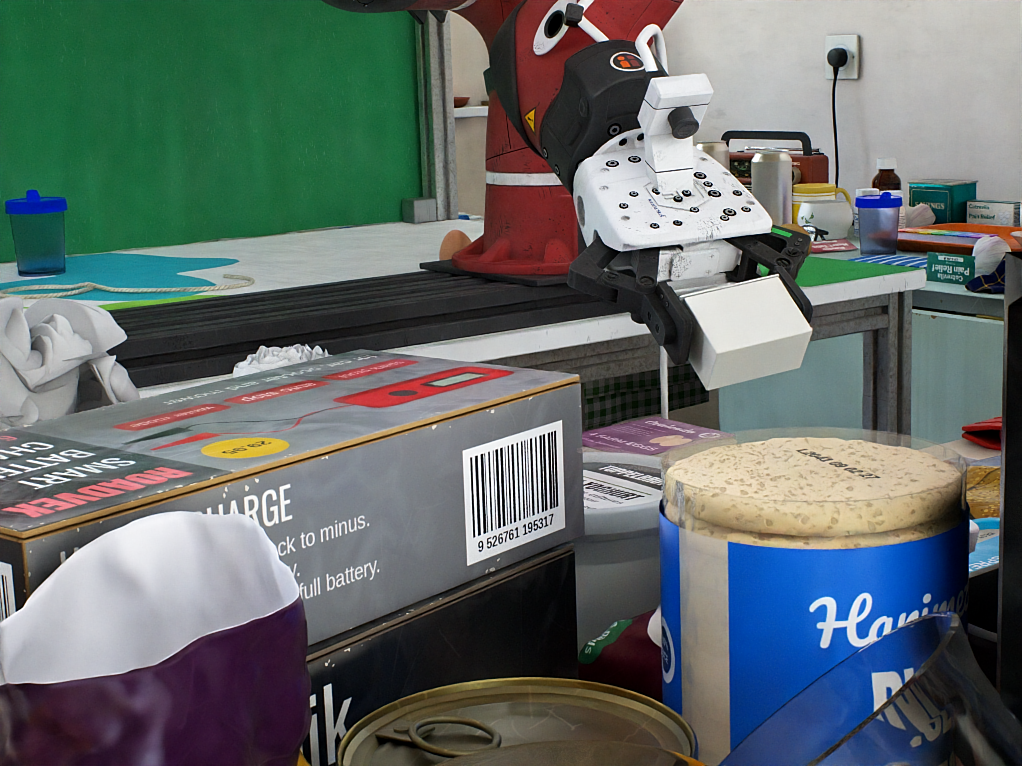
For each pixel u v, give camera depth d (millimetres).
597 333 1592
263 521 518
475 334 1524
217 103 2401
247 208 2441
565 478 637
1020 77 2927
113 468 516
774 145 3440
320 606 541
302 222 2516
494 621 606
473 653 598
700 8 3561
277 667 408
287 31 2448
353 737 476
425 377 643
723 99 3543
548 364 1587
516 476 614
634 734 476
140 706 376
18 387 687
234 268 2085
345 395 615
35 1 2224
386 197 2582
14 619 428
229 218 2439
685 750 461
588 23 1092
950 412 2276
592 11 1111
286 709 413
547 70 1113
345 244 2306
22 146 2244
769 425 2570
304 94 2483
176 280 1991
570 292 1582
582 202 1050
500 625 609
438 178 2563
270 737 410
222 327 1373
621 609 790
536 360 1566
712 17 3535
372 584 559
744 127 3503
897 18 3131
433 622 578
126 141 2329
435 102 2541
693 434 1017
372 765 461
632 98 1059
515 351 1538
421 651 575
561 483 635
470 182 3684
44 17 2235
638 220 989
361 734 479
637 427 1041
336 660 541
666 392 1574
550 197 1593
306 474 530
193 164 2381
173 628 459
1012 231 2830
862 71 3219
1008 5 2927
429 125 2553
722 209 1005
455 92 3629
